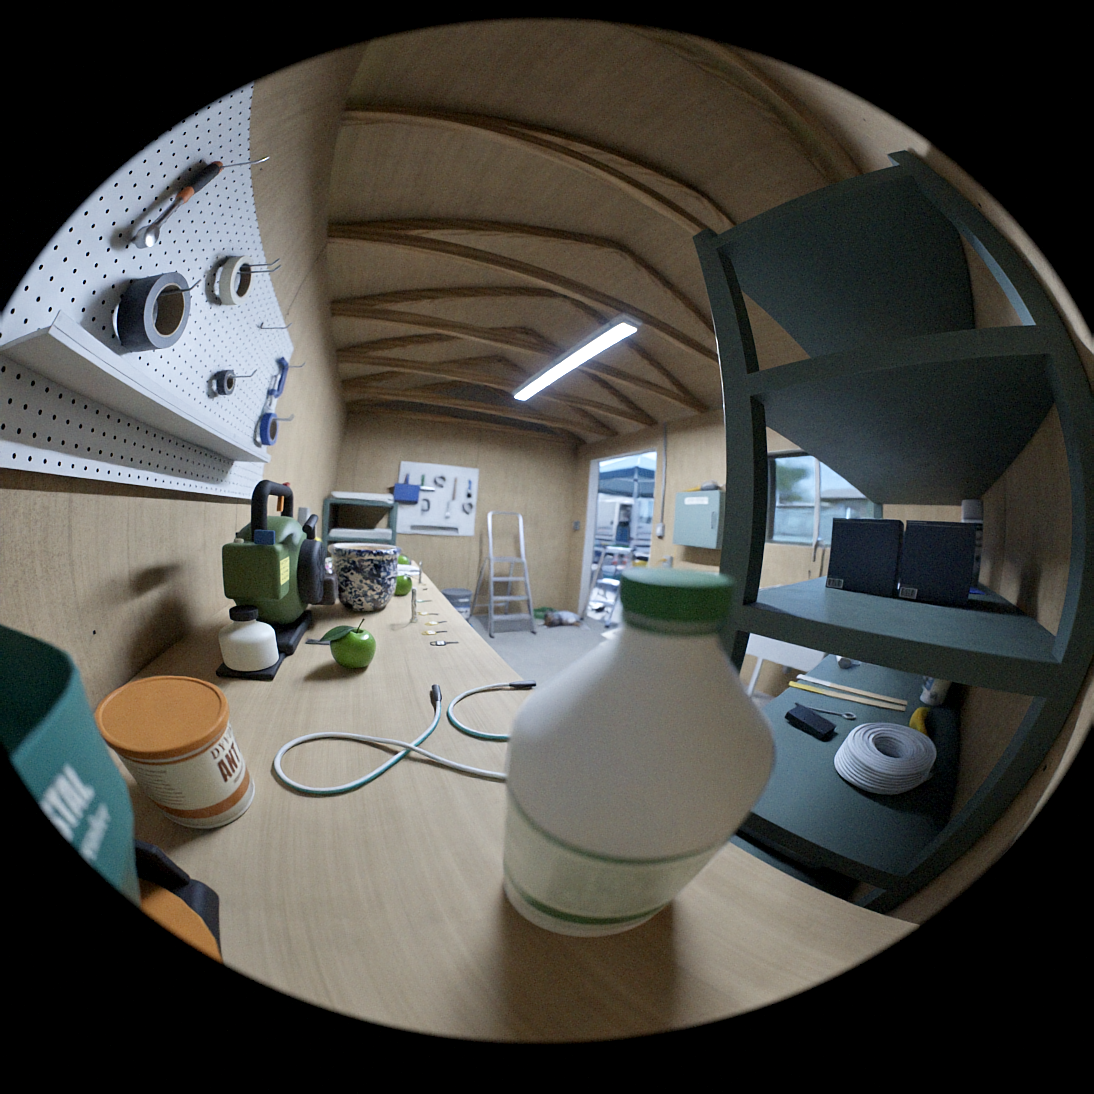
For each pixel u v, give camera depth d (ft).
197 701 0.498
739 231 0.909
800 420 1.211
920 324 0.910
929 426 0.807
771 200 2.058
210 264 0.715
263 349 1.921
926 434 0.889
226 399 1.593
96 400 0.426
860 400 0.852
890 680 1.616
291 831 0.412
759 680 5.891
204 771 0.352
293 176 0.765
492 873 0.437
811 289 1.127
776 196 1.938
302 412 4.012
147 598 0.976
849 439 1.276
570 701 0.361
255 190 0.587
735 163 1.650
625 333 4.331
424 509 10.382
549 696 0.401
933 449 1.006
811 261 0.907
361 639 1.516
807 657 3.665
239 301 1.093
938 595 0.882
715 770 0.246
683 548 8.318
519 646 8.788
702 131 1.118
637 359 7.394
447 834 0.562
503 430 11.457
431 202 2.361
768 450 6.205
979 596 0.860
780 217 0.696
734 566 1.153
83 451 0.437
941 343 0.393
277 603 1.514
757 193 2.051
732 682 0.332
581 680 0.382
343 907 0.224
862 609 0.933
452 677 1.590
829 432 1.261
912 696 1.277
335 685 1.294
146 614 0.945
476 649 2.026
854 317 1.198
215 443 1.348
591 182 2.411
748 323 1.120
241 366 1.652
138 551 0.926
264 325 1.747
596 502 12.435
